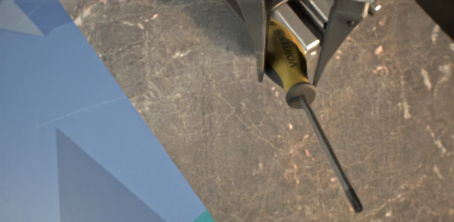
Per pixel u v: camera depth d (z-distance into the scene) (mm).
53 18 820
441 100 765
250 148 754
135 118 771
